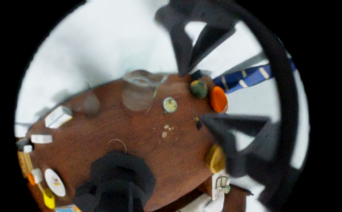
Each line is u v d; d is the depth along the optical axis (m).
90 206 0.129
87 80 0.164
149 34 0.108
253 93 0.466
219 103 0.366
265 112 0.402
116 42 0.101
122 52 0.136
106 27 0.056
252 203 0.471
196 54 0.056
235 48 0.147
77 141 0.179
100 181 0.145
